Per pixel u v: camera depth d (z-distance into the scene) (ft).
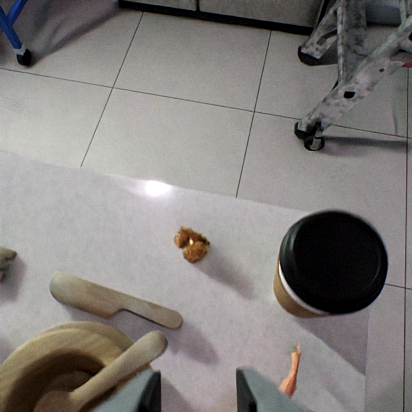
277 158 4.741
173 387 0.975
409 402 3.635
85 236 1.144
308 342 1.013
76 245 1.133
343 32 4.289
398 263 4.181
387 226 4.357
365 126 4.913
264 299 1.061
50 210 1.180
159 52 5.482
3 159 1.257
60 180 1.222
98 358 0.899
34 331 1.036
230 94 5.156
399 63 3.547
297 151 4.778
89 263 1.110
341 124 4.931
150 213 1.171
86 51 5.511
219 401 0.960
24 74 5.354
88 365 0.931
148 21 5.737
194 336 1.024
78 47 5.545
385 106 5.036
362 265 0.742
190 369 0.991
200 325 1.035
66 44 5.573
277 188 4.574
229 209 1.172
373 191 4.538
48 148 4.853
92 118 5.031
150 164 4.735
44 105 5.130
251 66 5.349
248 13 5.284
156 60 5.421
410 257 4.206
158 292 1.073
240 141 4.851
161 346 0.845
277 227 1.146
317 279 0.735
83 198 1.195
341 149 4.780
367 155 4.739
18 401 0.889
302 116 4.992
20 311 1.058
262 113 5.021
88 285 1.061
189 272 1.095
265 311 1.048
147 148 4.830
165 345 0.848
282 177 4.633
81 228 1.155
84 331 0.925
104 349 0.907
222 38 5.573
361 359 0.995
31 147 4.863
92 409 0.917
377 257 0.746
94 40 5.596
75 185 1.214
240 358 1.000
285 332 1.025
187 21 5.724
